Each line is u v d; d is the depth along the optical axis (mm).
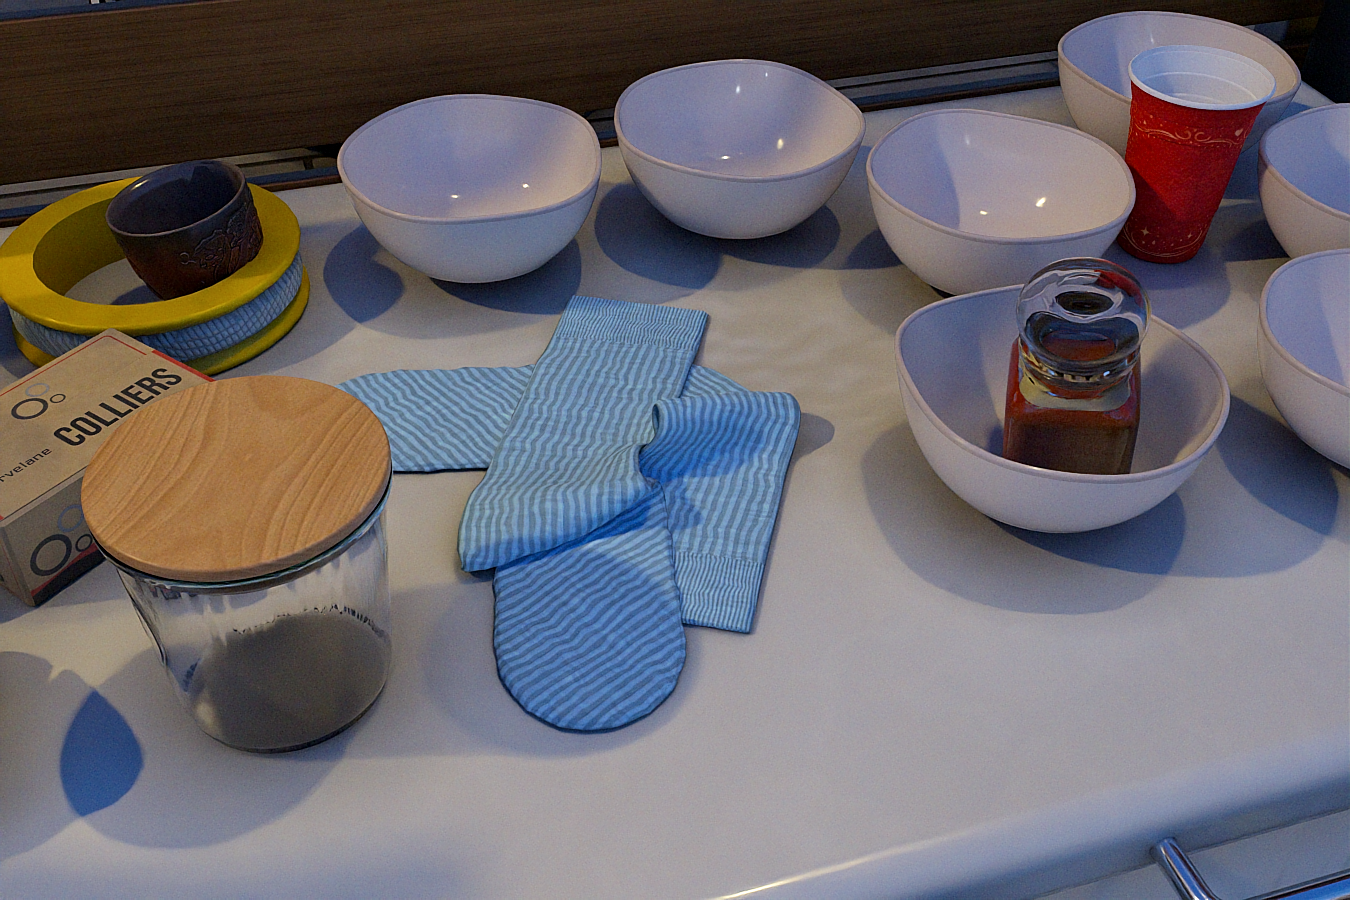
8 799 537
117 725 565
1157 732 570
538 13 973
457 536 651
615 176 913
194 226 719
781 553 646
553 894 509
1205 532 661
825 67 1069
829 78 1077
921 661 597
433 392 727
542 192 847
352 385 731
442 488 677
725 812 537
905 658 598
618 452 675
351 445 516
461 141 853
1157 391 679
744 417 681
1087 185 819
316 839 525
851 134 840
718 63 883
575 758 555
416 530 654
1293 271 717
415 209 837
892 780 550
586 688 577
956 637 608
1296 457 704
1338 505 677
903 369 639
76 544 617
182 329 723
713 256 840
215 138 960
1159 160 796
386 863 518
